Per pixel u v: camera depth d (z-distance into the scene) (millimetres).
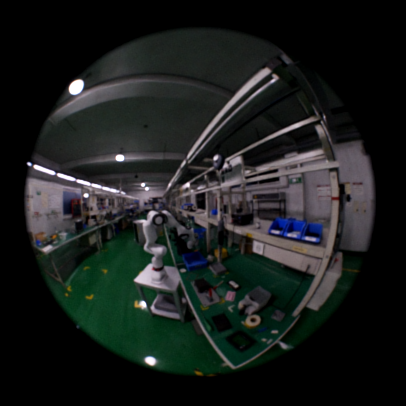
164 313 780
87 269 1175
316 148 1546
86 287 694
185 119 2012
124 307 752
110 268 1599
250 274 815
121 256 2273
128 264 1977
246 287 649
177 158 3830
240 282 729
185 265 1080
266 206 3596
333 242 176
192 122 2143
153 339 375
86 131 1252
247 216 881
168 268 1082
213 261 1154
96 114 978
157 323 659
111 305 668
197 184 10520
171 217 989
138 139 2532
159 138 2710
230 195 1521
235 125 450
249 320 300
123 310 687
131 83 602
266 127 1732
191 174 7165
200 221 1619
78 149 1696
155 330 532
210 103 1282
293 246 388
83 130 1148
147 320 666
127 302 877
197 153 760
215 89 1044
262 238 599
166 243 3625
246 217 876
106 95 580
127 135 2186
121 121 1572
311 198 1972
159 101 1341
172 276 935
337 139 675
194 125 2269
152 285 751
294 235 402
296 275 565
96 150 2300
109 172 4851
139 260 2268
